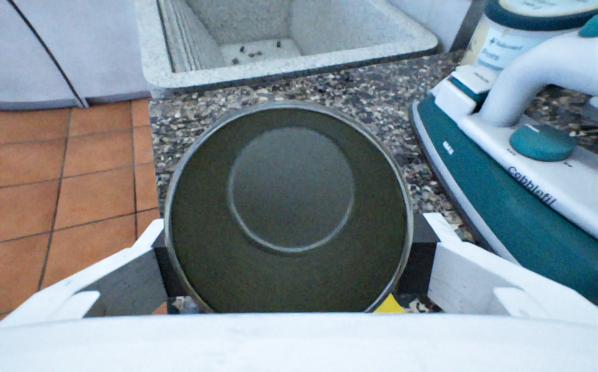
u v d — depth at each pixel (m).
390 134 0.401
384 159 0.073
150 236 0.091
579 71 0.242
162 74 0.476
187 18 0.852
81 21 1.588
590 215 0.241
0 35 1.576
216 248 0.100
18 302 1.157
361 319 0.052
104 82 1.797
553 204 0.256
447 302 0.085
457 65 0.516
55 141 1.689
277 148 0.123
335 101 0.445
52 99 1.788
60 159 1.606
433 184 0.347
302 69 0.501
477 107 0.321
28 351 0.050
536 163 0.273
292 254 0.129
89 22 1.597
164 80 0.466
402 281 0.090
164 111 0.418
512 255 0.269
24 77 1.692
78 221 1.371
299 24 1.070
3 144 1.656
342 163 0.123
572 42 0.249
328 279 0.102
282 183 0.126
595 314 0.062
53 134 1.723
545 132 0.285
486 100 0.305
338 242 0.121
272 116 0.080
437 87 0.359
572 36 0.252
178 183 0.076
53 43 1.621
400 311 0.253
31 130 1.735
